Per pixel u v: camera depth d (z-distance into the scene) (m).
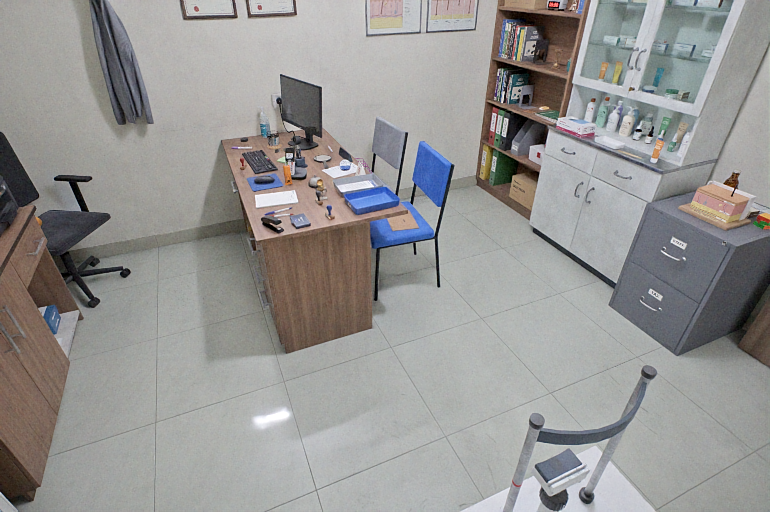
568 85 2.888
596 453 1.039
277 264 2.015
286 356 2.318
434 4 3.148
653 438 1.907
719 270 2.010
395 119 3.503
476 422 1.976
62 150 2.697
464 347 2.372
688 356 2.314
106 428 1.951
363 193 2.229
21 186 2.577
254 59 2.866
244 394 2.110
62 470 1.787
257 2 2.702
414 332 2.471
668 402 2.067
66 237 2.466
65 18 2.385
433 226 3.505
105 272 2.841
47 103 2.546
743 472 1.777
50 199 2.809
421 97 3.495
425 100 3.523
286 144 2.946
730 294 2.169
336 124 3.325
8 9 2.277
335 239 2.074
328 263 2.131
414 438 1.908
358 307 2.368
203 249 3.216
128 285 2.846
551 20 3.236
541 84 3.470
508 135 3.599
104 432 1.934
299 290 2.145
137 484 1.737
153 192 3.043
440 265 3.038
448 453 1.848
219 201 3.267
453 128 3.770
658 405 2.052
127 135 2.797
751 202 2.033
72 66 2.505
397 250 3.202
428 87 3.474
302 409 2.036
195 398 2.089
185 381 2.176
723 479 1.752
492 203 3.853
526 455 0.674
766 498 1.689
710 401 2.071
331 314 2.314
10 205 2.052
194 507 1.662
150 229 3.167
